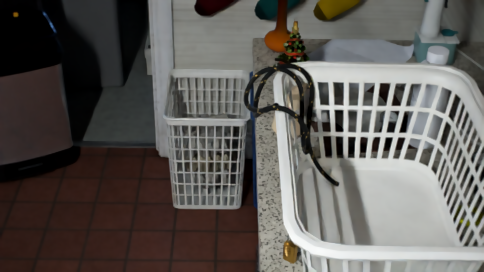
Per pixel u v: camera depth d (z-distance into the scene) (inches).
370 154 59.10
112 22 129.98
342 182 58.08
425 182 58.32
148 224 106.90
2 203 110.00
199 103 115.36
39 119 111.24
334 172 59.12
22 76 106.30
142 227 106.34
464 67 74.00
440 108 59.42
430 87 58.25
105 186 113.86
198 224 107.15
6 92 106.55
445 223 54.18
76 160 118.68
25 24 112.35
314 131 63.94
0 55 103.83
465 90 54.34
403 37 109.22
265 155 60.94
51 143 114.46
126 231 105.57
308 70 55.89
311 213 54.92
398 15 107.22
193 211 109.49
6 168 113.89
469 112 53.04
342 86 70.02
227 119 99.84
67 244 103.09
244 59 111.07
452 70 55.76
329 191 57.11
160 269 99.52
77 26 129.49
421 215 55.02
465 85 54.38
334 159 59.25
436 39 73.00
